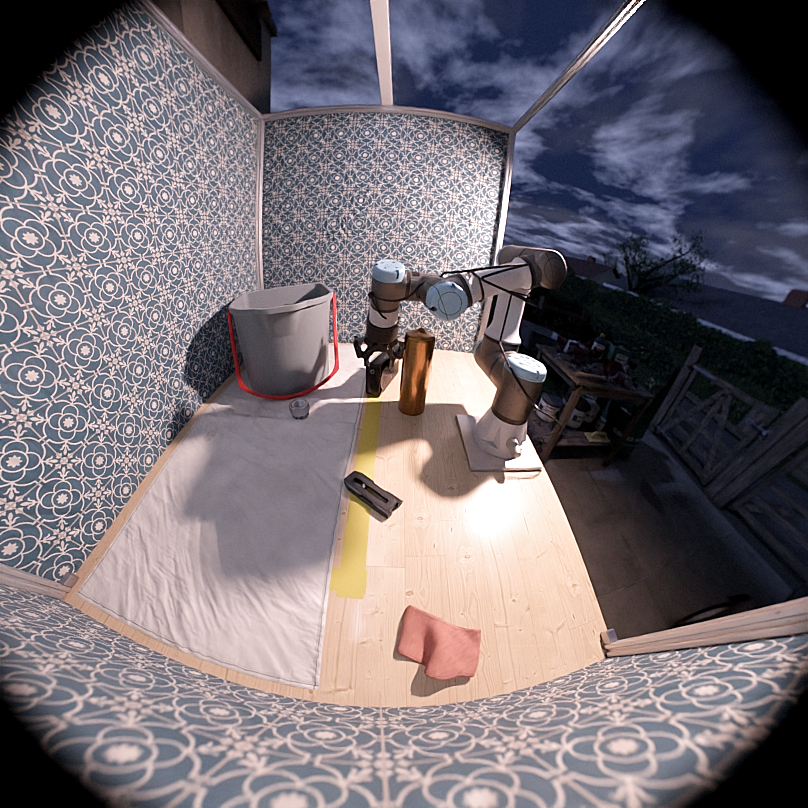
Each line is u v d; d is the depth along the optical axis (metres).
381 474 0.475
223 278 0.582
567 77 0.200
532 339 2.442
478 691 0.170
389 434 0.571
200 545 0.285
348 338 0.983
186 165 0.278
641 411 1.301
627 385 1.286
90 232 0.162
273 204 0.629
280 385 0.617
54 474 0.158
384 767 0.057
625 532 1.127
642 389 1.291
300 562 0.311
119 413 0.289
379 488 0.431
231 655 0.171
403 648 0.217
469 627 0.248
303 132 0.467
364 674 0.189
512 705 0.125
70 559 0.158
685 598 0.661
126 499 0.292
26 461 0.123
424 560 0.338
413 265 0.811
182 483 0.372
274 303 0.737
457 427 0.611
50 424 0.156
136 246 0.252
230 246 0.563
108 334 0.245
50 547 0.135
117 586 0.177
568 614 0.242
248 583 0.262
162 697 0.069
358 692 0.168
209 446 0.468
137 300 0.295
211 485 0.388
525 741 0.066
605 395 1.237
